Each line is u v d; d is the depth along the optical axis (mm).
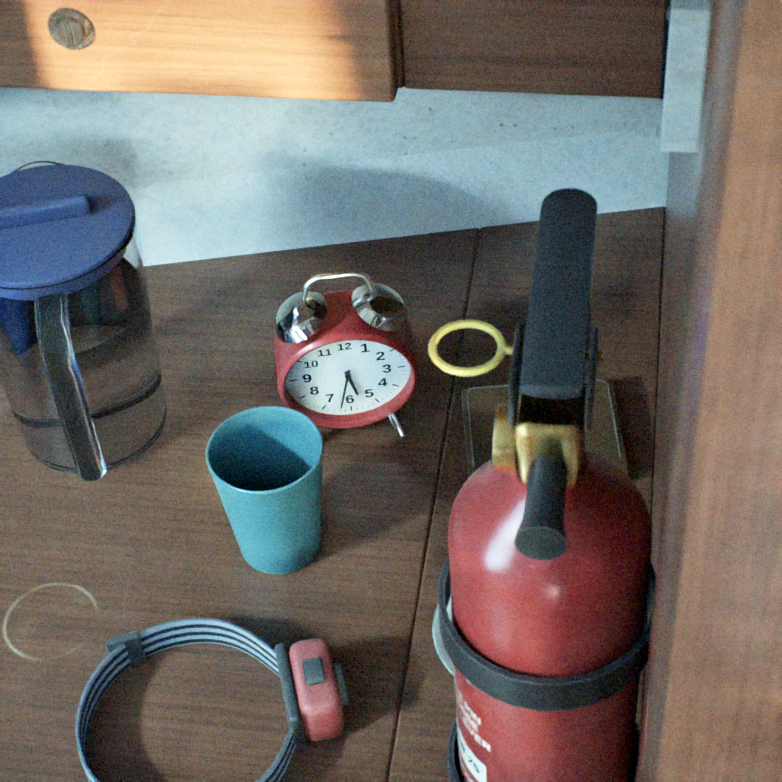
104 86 859
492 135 1283
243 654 1039
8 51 852
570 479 625
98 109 1237
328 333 1084
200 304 1278
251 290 1287
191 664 1036
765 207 310
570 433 608
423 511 1115
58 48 845
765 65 287
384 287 1096
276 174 1284
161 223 1297
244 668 1031
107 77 854
